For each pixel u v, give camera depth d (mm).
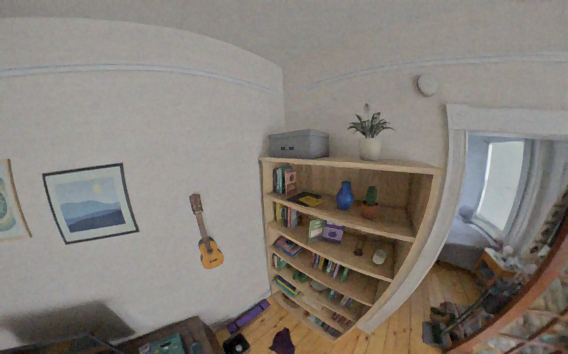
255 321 758
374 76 503
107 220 236
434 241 270
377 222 416
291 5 360
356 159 540
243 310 832
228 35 562
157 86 407
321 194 858
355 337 399
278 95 1026
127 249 293
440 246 231
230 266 781
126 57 228
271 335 593
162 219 477
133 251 317
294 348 437
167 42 363
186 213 582
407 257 244
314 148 636
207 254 604
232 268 793
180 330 303
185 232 568
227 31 524
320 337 512
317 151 660
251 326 690
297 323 722
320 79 767
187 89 533
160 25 286
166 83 439
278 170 921
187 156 586
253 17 442
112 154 281
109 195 262
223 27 481
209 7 309
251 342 502
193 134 600
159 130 460
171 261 475
